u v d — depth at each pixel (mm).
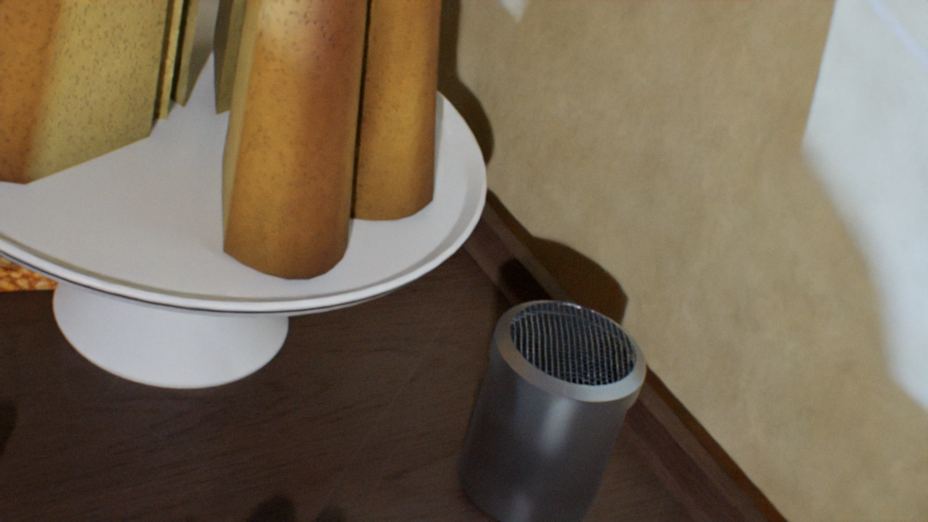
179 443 744
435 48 699
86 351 774
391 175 716
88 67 683
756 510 766
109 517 698
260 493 730
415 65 692
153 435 745
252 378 793
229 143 705
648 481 798
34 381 756
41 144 685
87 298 792
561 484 731
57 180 698
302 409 782
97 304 787
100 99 700
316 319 843
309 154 649
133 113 724
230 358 786
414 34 684
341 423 781
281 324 821
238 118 677
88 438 734
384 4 672
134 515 702
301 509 727
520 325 722
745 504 767
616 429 729
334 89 639
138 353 772
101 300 788
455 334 860
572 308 757
